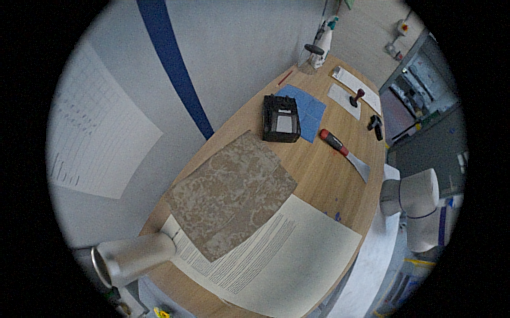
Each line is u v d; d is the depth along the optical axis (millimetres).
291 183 235
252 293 138
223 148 254
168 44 108
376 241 277
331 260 167
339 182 240
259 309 115
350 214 209
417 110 1775
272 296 135
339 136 288
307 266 166
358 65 834
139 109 138
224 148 253
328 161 259
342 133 292
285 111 218
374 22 306
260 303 125
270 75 480
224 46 204
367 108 355
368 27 398
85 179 62
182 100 216
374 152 276
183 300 105
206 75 228
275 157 252
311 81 375
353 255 165
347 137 288
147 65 105
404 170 804
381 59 563
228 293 135
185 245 176
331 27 244
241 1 122
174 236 180
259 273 162
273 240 193
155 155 227
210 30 146
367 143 286
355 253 166
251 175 236
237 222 203
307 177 243
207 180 228
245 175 236
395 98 2249
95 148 78
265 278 157
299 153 263
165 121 209
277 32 290
